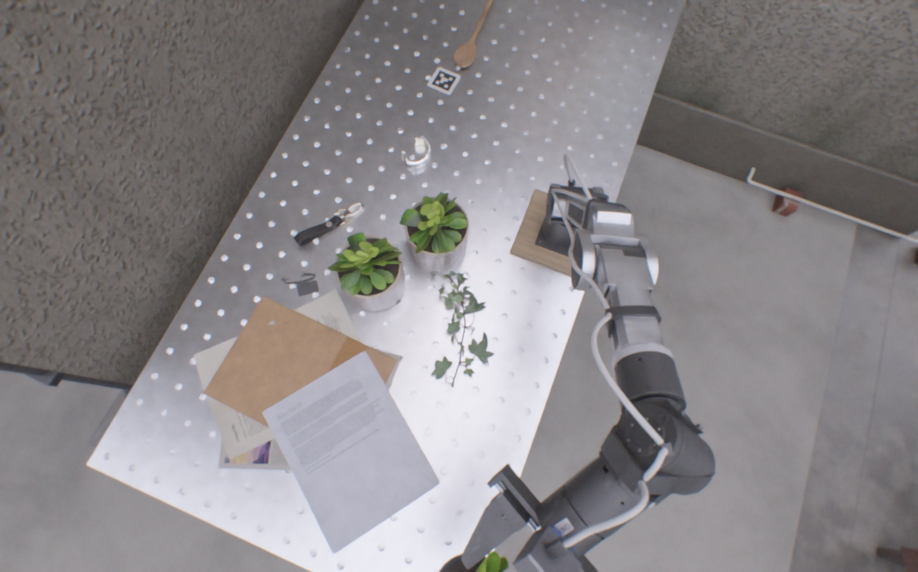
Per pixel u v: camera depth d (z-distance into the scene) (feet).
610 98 3.537
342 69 3.588
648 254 1.892
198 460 2.819
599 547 4.984
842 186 5.657
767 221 6.079
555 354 2.984
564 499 1.408
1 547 4.930
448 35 3.689
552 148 3.409
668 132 5.980
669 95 5.531
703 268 5.888
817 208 6.130
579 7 3.781
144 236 2.941
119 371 3.192
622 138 3.439
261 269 3.126
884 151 5.081
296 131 3.429
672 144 6.134
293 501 2.726
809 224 6.073
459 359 2.961
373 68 3.594
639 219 6.070
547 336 3.016
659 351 1.487
